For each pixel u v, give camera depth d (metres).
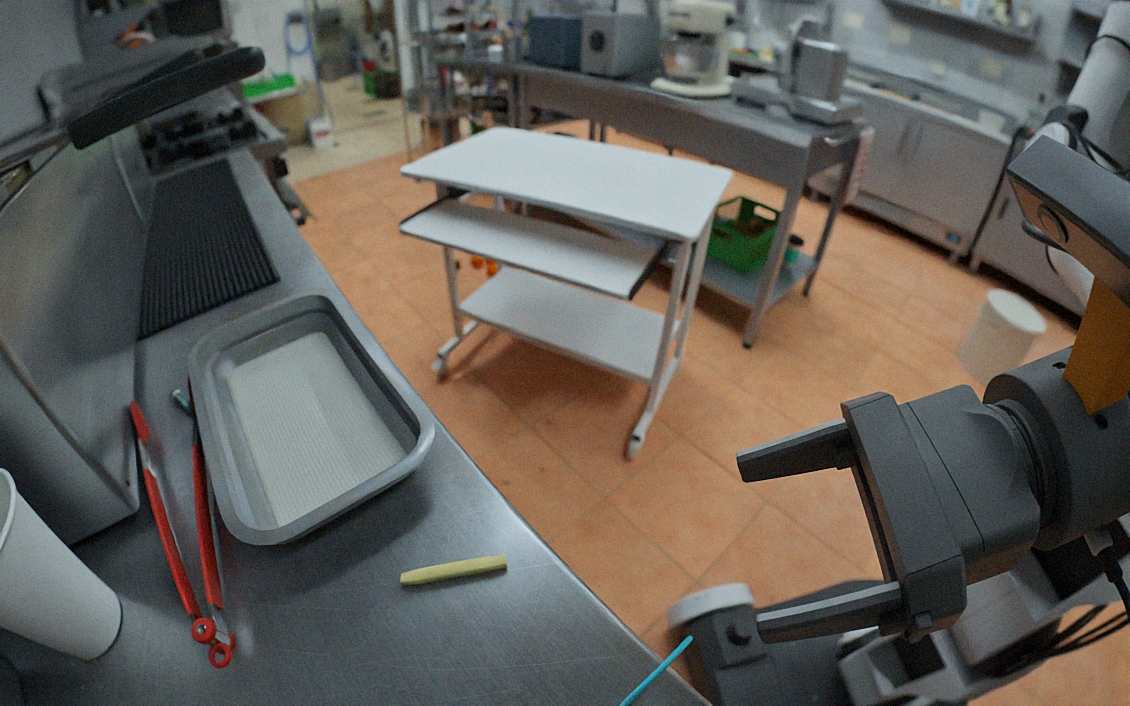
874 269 2.311
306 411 0.363
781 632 0.152
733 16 1.477
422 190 2.999
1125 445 0.098
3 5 0.685
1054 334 1.845
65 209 0.296
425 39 2.739
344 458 0.328
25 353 0.177
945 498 0.143
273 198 0.752
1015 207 1.933
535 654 0.227
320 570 0.258
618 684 0.213
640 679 0.214
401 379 0.349
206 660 0.196
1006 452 0.137
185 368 0.399
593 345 1.422
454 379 1.611
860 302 2.042
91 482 0.221
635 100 1.703
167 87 0.257
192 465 0.310
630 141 3.986
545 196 1.034
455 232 1.121
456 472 0.329
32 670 0.144
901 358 1.710
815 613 0.148
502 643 0.231
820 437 0.207
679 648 0.230
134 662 0.179
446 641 0.230
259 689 0.190
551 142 1.383
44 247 0.238
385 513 0.297
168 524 0.255
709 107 1.422
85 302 0.298
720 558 1.088
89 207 0.368
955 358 1.703
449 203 1.263
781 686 0.674
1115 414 0.104
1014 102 2.044
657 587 1.033
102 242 0.389
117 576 0.222
